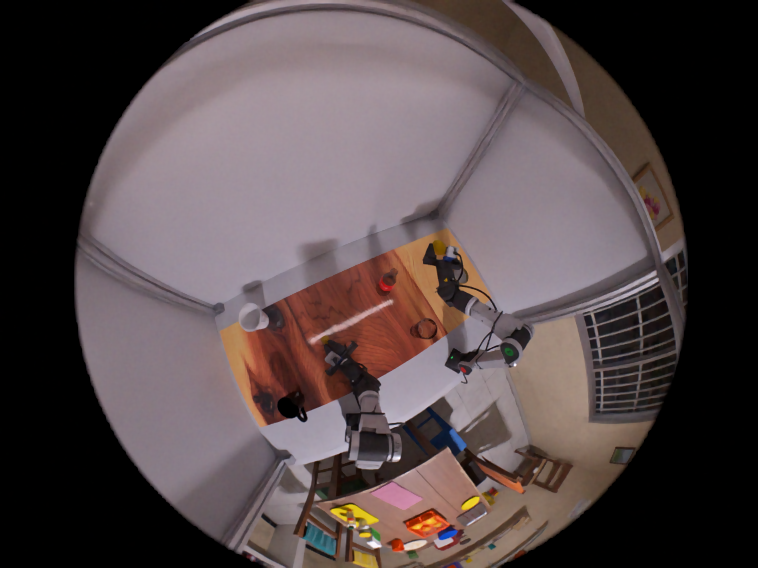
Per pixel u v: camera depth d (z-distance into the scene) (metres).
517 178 0.459
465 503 0.397
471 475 0.698
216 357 0.464
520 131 0.335
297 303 0.662
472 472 0.711
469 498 0.422
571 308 0.397
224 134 0.153
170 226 0.194
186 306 0.381
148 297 0.199
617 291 0.197
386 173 0.496
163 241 0.197
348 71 0.162
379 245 0.813
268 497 0.169
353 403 0.570
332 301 0.690
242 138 0.186
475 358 0.526
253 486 0.182
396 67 0.176
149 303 0.199
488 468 0.613
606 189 0.161
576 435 0.491
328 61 0.128
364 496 0.426
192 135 0.103
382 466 1.026
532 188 0.424
